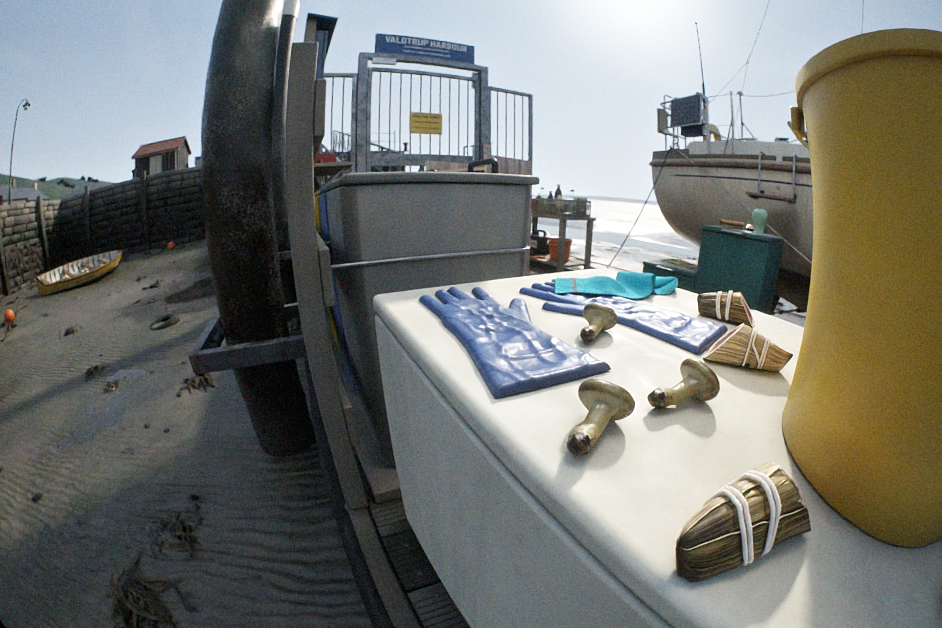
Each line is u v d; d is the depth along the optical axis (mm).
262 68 1333
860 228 96
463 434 262
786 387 231
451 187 614
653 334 354
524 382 255
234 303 1627
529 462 187
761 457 159
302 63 393
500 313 406
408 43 2575
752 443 174
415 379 359
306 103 420
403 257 615
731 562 90
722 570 91
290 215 466
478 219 661
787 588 72
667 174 2884
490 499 237
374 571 524
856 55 56
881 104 57
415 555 573
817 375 138
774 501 95
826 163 117
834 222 119
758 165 1841
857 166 89
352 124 2638
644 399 239
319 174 2378
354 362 807
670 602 93
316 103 427
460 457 278
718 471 157
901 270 72
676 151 2694
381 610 480
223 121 1306
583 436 179
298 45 378
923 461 50
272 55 1367
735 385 246
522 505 194
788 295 2328
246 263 1602
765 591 76
